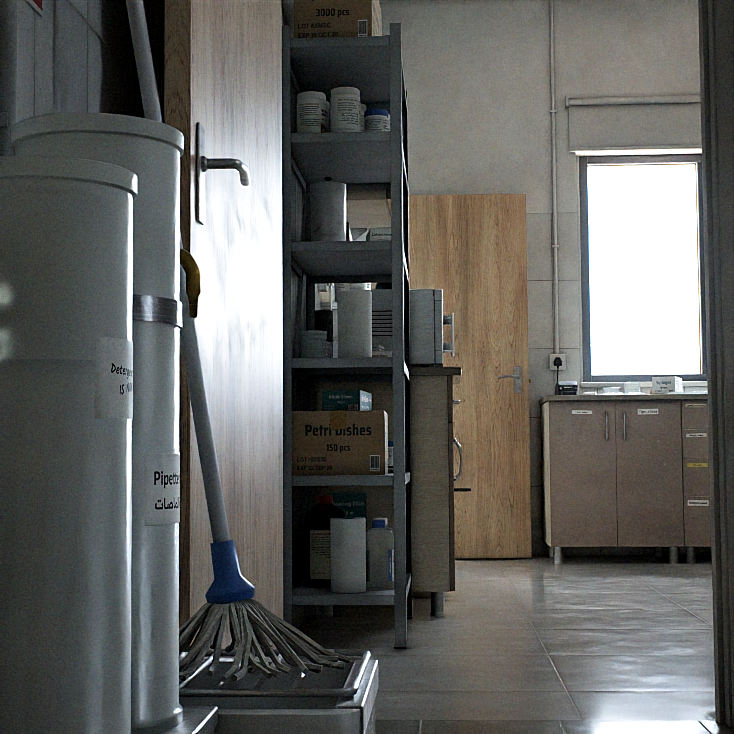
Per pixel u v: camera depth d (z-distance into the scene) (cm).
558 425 720.3
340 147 435.9
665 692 326.9
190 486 194.7
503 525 754.0
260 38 267.6
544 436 755.2
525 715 299.1
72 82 185.1
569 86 794.7
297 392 467.0
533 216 790.8
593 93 793.6
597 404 719.8
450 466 487.3
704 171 298.3
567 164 791.7
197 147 202.1
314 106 427.2
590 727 285.4
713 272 295.0
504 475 755.8
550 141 793.1
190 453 195.0
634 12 795.4
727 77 291.9
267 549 268.5
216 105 218.9
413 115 798.8
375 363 411.2
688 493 714.0
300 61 443.1
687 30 792.9
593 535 715.3
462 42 800.1
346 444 415.6
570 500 717.3
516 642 416.5
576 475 718.0
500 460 756.5
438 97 798.7
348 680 164.4
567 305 786.2
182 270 171.8
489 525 754.3
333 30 424.8
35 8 167.6
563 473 718.4
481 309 762.6
